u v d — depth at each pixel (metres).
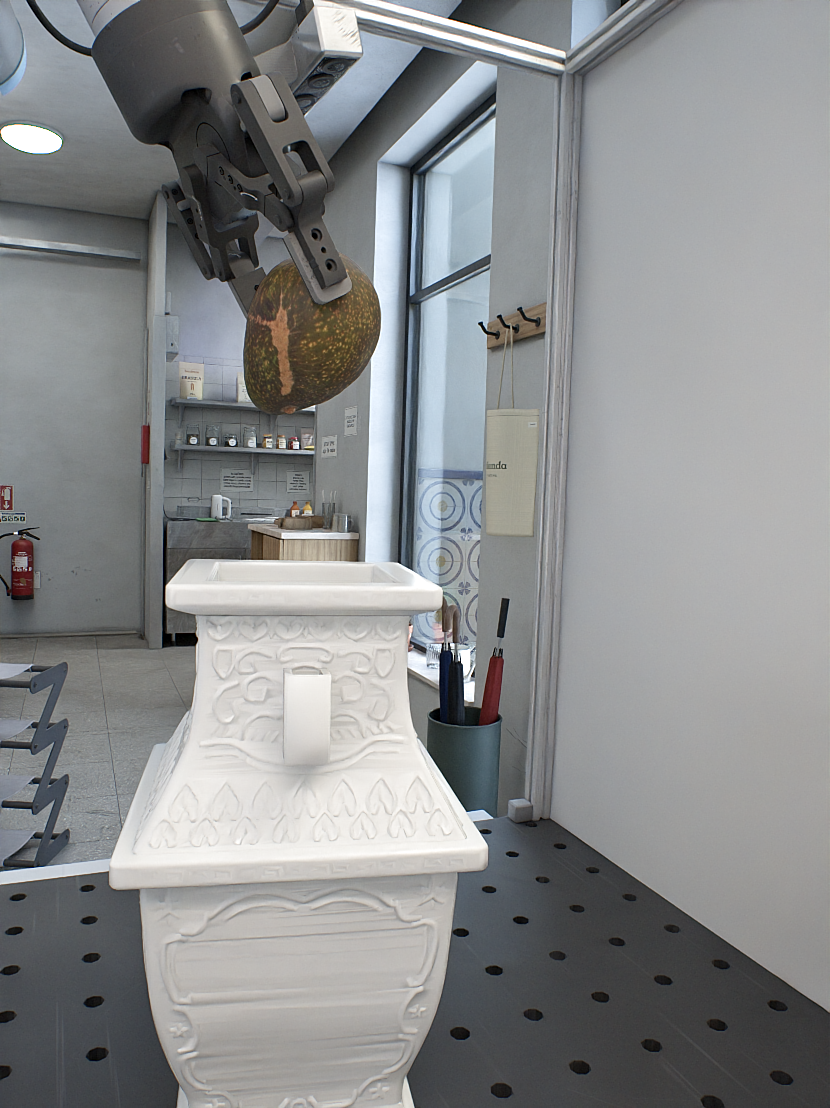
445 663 2.613
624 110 0.716
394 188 3.948
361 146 4.126
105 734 3.784
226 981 0.366
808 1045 0.484
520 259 2.649
